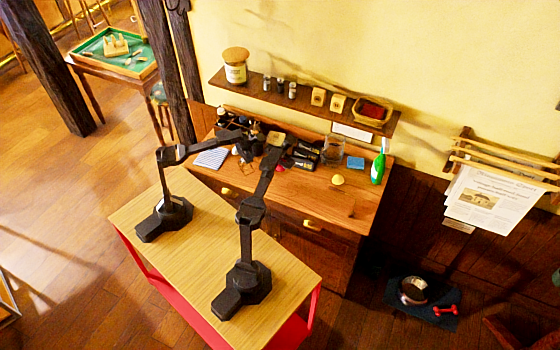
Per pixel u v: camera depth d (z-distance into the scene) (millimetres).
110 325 2332
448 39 1444
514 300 2376
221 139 1608
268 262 1733
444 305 2404
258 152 2039
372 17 1512
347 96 1840
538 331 2301
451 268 2431
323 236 1966
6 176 3141
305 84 1901
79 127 3347
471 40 1410
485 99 1547
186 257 1751
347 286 2329
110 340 2274
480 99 1556
